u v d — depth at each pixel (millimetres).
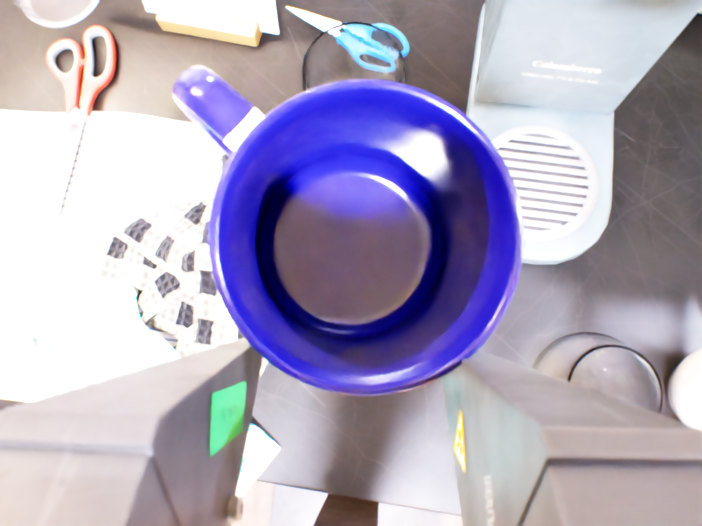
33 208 563
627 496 76
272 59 583
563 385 113
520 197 508
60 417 83
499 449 105
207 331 492
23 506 74
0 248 556
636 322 503
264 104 572
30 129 582
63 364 527
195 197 555
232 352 145
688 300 504
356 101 150
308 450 498
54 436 81
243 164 145
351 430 499
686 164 531
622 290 510
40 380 525
